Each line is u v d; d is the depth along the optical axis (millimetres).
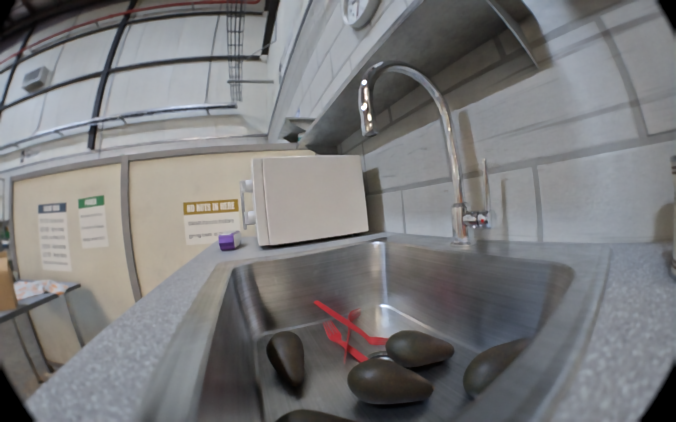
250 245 738
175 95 3632
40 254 559
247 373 235
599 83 161
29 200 539
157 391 73
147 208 915
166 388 79
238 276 427
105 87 2936
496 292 270
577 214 230
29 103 1826
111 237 813
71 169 708
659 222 94
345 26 896
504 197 366
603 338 57
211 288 279
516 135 327
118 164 855
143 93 3341
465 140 442
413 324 424
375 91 571
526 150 312
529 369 70
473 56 376
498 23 272
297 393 253
